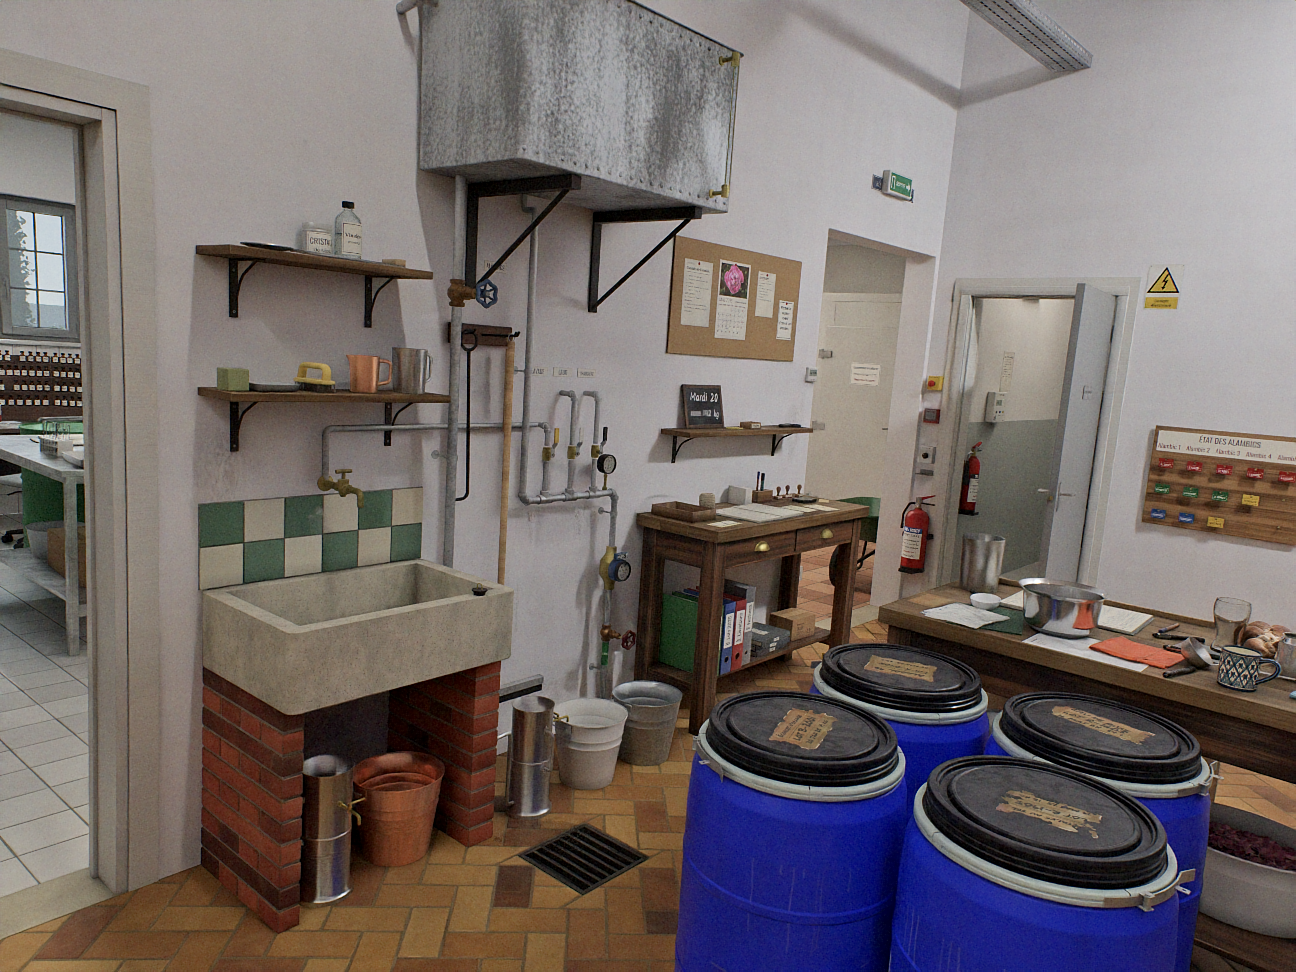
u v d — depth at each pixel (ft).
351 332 9.632
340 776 8.636
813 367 16.304
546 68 8.848
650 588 13.418
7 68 7.217
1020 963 5.312
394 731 10.619
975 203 18.896
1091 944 5.224
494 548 11.500
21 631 15.570
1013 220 18.434
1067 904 5.272
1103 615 9.552
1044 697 7.939
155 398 8.303
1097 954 5.230
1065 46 16.345
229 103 8.437
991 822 5.651
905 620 9.245
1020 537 25.606
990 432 22.914
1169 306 16.779
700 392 14.033
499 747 12.065
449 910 8.778
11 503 24.183
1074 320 15.228
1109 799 6.085
